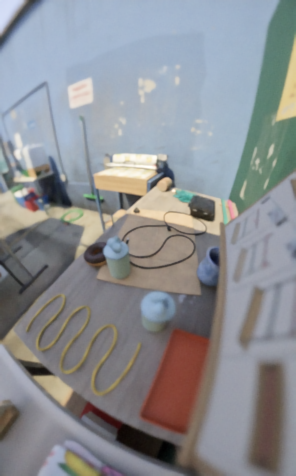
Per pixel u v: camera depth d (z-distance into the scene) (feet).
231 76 1.925
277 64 0.891
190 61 2.003
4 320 2.723
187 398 0.602
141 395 0.631
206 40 1.493
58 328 0.935
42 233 5.881
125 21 1.496
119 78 2.820
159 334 0.966
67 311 1.060
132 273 1.397
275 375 0.223
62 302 1.119
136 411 0.552
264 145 1.681
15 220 6.927
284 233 0.511
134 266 1.466
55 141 5.180
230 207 2.573
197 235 1.918
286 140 1.047
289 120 0.934
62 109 4.036
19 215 7.406
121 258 1.144
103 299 1.182
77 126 4.425
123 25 1.591
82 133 4.467
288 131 0.986
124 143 4.369
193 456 0.172
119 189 4.009
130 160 4.204
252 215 0.844
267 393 0.203
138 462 0.313
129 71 2.603
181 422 0.488
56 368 0.700
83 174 6.003
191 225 2.076
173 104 2.985
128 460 0.320
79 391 0.612
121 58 2.346
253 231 0.745
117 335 0.950
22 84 3.424
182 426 0.469
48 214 7.300
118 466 0.289
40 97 3.804
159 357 0.832
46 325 0.921
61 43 2.088
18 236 5.692
